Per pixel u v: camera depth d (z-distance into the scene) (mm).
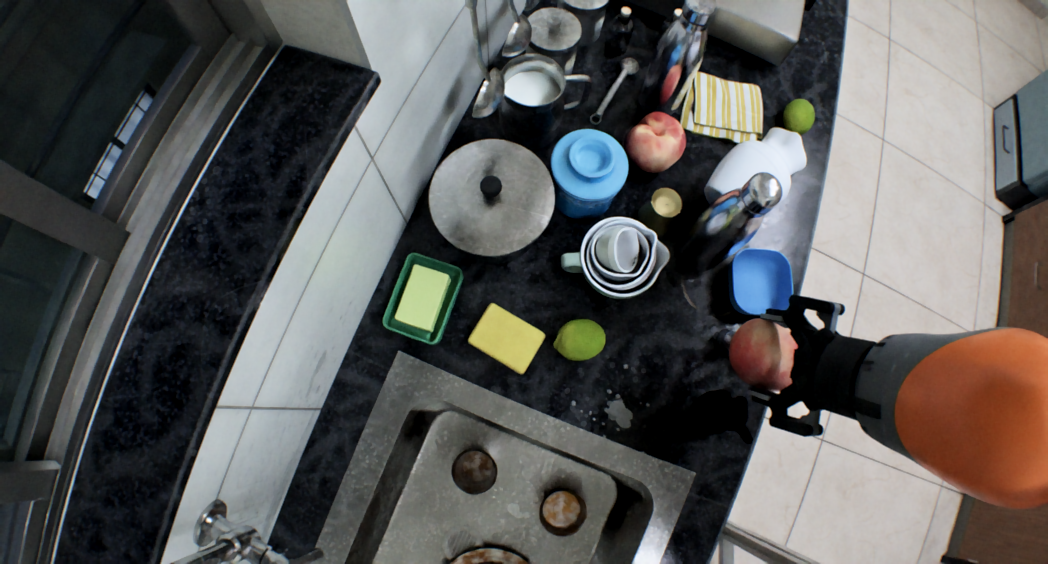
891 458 1528
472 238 689
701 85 849
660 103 786
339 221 555
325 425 714
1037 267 1434
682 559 684
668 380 743
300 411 643
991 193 1785
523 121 732
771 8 789
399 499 857
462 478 832
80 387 389
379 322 750
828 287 1659
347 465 703
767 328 558
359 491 692
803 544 1462
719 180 696
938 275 1686
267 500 624
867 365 389
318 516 684
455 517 854
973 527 1346
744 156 682
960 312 1655
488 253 688
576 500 865
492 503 862
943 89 1897
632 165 817
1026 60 2010
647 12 891
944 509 1483
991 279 1692
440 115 724
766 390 561
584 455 714
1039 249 1470
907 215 1736
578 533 854
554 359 746
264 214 440
